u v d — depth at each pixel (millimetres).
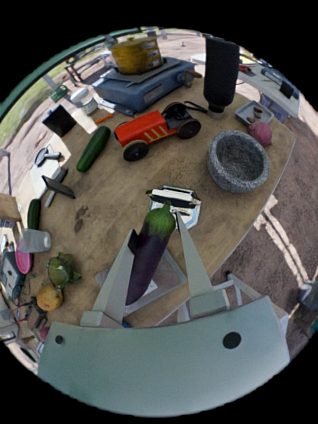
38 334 362
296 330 711
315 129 852
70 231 367
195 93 355
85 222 360
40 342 340
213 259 297
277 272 911
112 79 322
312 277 788
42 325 344
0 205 333
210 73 180
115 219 346
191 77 342
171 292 304
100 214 355
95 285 336
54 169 404
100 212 355
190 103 334
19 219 411
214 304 54
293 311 791
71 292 347
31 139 1733
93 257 345
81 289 342
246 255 990
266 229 978
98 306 83
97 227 352
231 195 305
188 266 86
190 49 1461
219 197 309
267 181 290
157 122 273
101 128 326
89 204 364
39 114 1816
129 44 162
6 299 429
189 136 333
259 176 213
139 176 348
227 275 932
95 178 371
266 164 209
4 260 347
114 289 98
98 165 375
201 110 334
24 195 437
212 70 167
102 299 88
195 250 96
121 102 365
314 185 880
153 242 145
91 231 354
